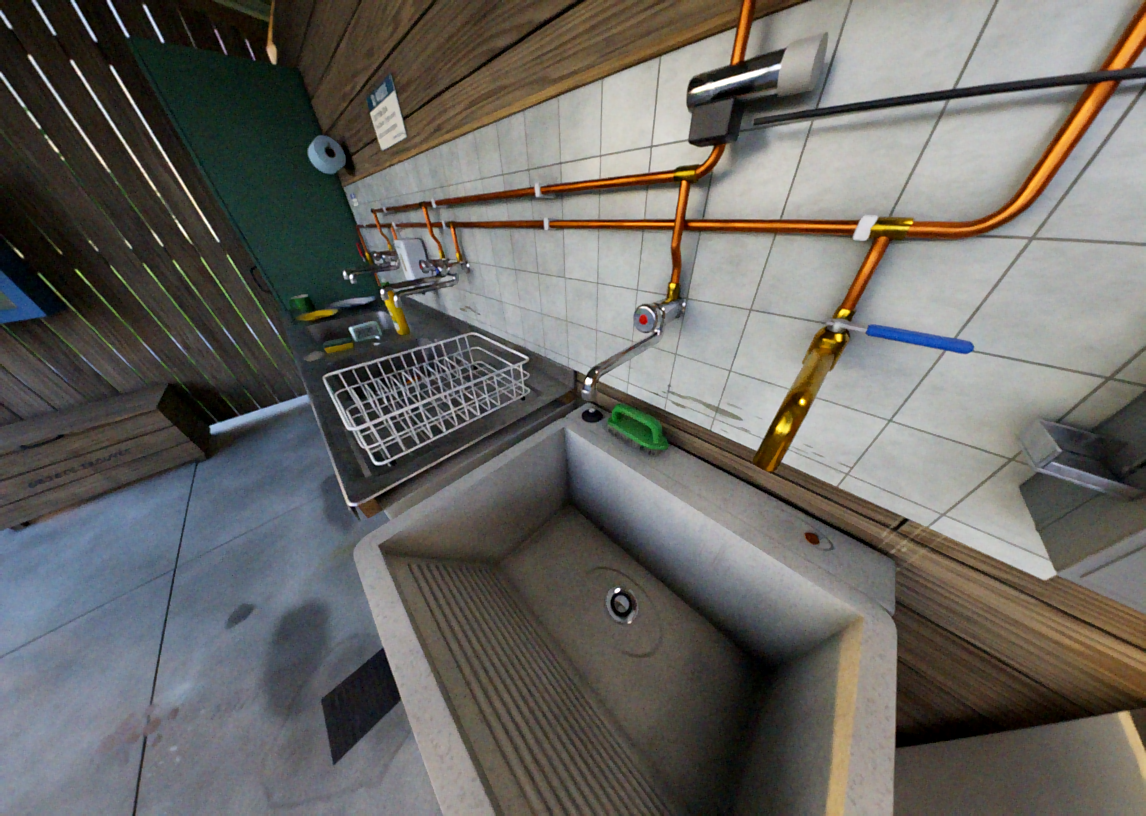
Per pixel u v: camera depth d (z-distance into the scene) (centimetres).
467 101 66.3
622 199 49.4
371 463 59.5
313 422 215.1
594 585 69.5
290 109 139.0
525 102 53.9
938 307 30.0
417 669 32.9
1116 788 27.5
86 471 147.3
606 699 52.8
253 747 80.3
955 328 29.8
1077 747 31.7
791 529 47.5
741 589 51.3
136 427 154.8
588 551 76.6
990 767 38.4
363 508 51.0
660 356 58.0
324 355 106.8
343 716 86.0
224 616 108.1
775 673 52.7
